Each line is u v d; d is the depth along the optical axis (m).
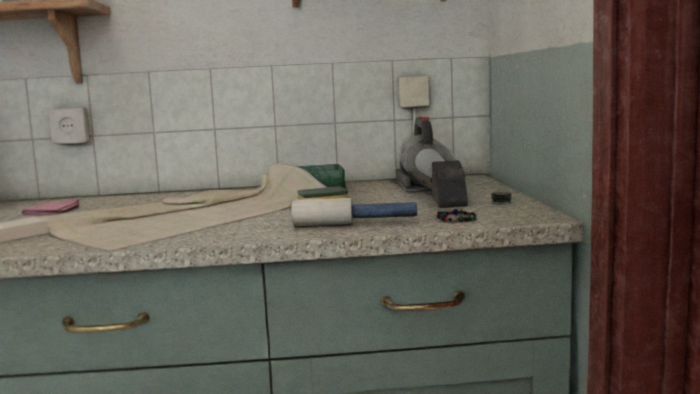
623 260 1.016
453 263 1.145
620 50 0.985
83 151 1.617
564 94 1.210
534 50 1.349
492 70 1.655
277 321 1.135
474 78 1.669
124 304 1.108
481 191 1.451
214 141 1.640
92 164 1.624
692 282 1.017
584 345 1.185
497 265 1.153
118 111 1.608
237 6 1.599
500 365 1.184
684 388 1.052
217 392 1.147
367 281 1.137
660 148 0.988
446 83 1.665
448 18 1.648
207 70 1.611
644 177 0.993
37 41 1.574
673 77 0.971
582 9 1.109
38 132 1.600
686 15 0.950
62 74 1.592
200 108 1.624
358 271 1.133
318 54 1.634
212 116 1.630
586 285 1.163
